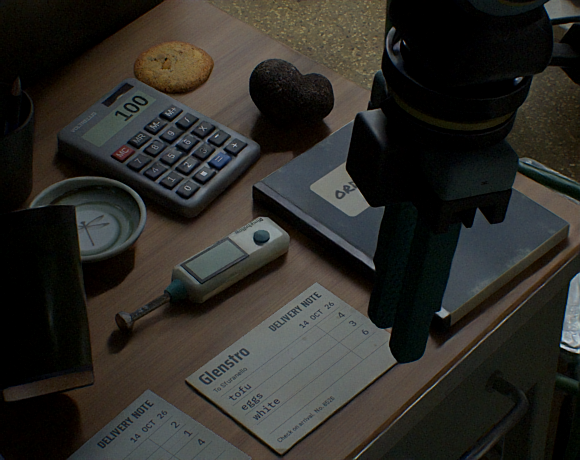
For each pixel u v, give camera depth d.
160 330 1.321
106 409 1.265
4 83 1.398
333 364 1.294
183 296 1.334
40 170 1.453
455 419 1.361
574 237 1.396
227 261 1.348
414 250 0.860
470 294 1.330
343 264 1.373
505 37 0.762
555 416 1.985
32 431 1.250
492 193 0.815
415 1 0.791
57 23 1.559
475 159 0.799
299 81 1.475
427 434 1.331
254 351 1.303
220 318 1.330
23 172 1.395
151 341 1.313
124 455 1.231
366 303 1.342
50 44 1.564
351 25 2.925
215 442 1.240
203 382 1.281
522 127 2.734
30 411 1.263
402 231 0.881
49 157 1.464
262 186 1.417
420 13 0.786
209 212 1.416
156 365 1.296
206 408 1.265
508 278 1.356
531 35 0.768
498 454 2.097
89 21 1.592
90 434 1.248
